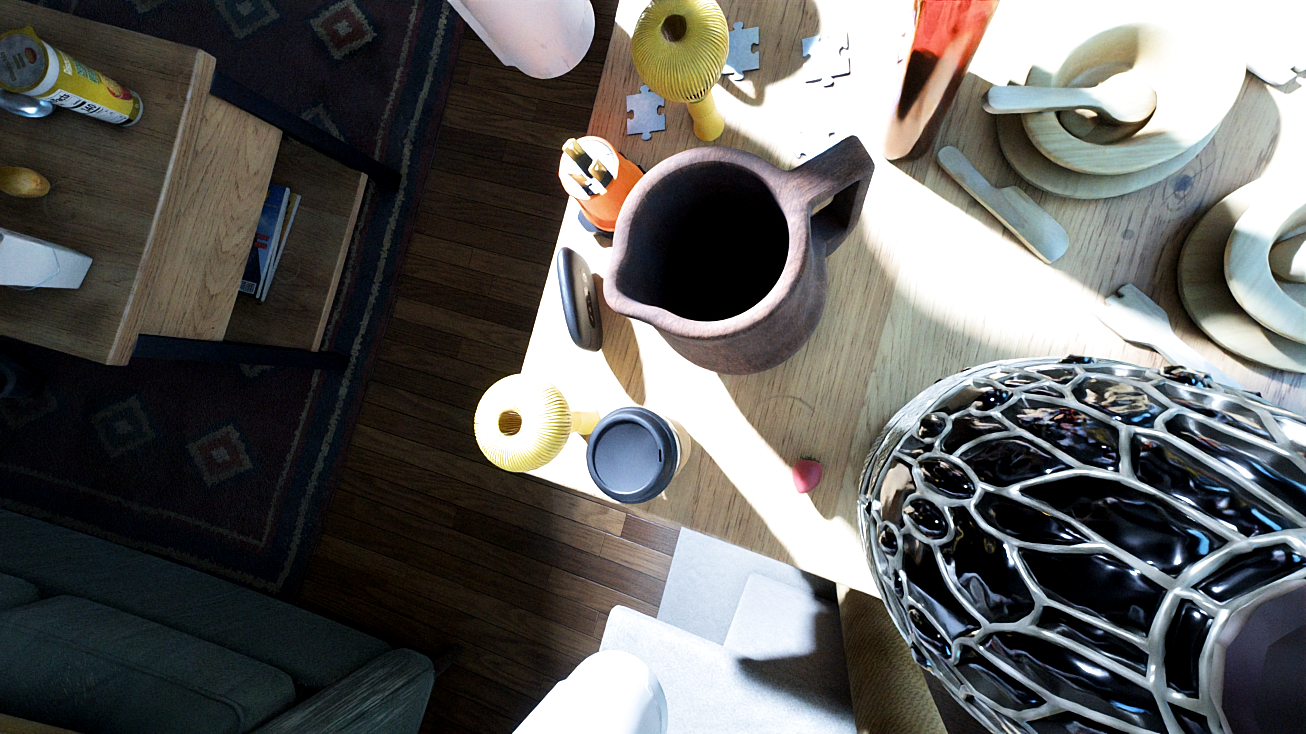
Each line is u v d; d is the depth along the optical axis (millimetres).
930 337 420
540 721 363
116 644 987
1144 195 398
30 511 1562
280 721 903
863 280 434
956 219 423
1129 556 124
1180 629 115
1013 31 426
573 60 498
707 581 1139
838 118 449
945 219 425
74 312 1006
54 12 1056
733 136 467
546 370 489
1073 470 144
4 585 1091
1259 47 387
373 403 1393
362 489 1380
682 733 742
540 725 357
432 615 1311
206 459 1473
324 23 1498
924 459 191
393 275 1402
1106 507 134
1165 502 128
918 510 181
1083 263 403
